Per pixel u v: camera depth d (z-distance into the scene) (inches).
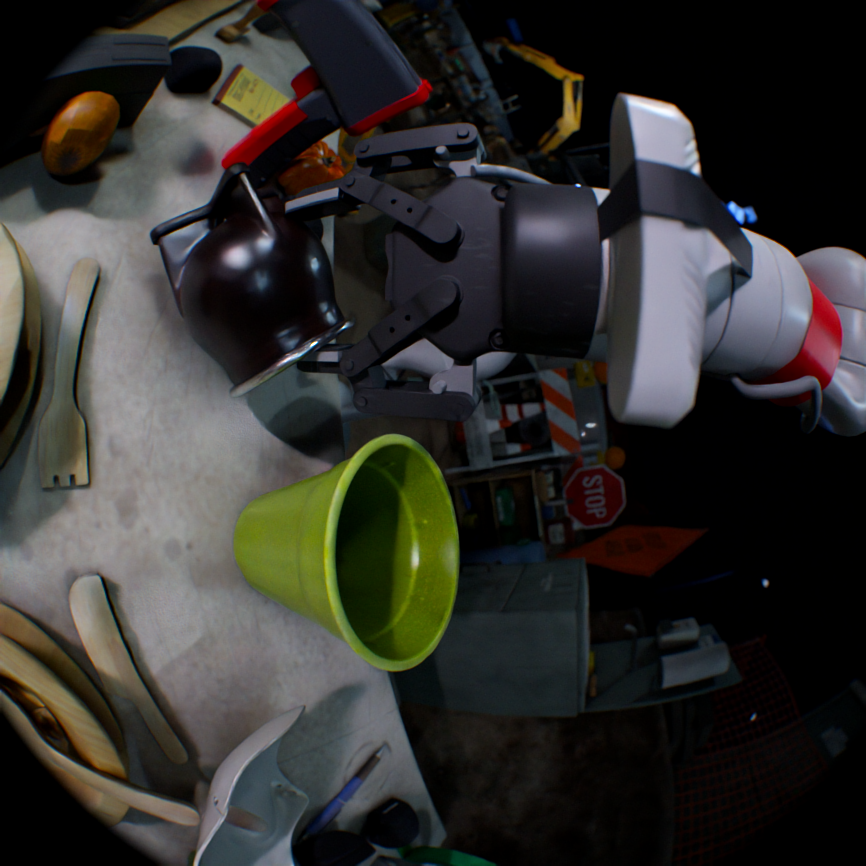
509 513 82.76
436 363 18.73
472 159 4.41
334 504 4.36
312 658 7.45
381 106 6.19
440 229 4.47
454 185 4.45
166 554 4.82
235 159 6.71
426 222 4.48
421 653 5.36
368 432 61.44
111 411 4.24
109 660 2.51
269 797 3.25
